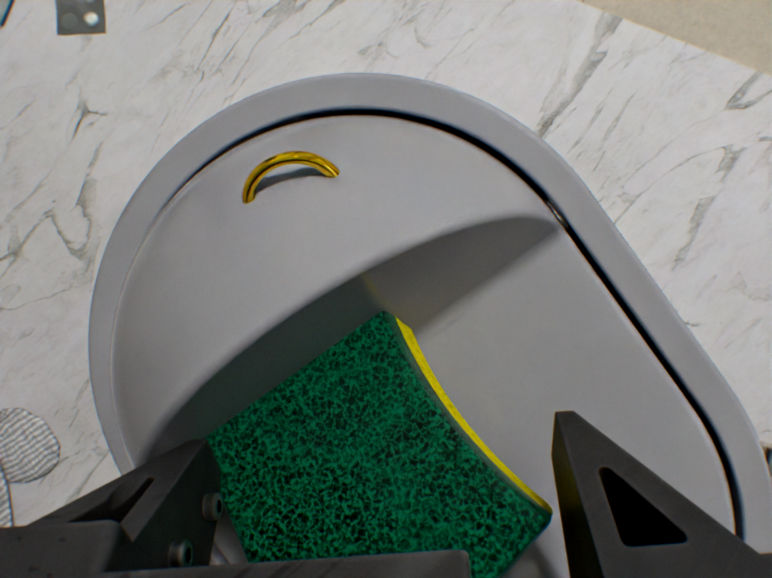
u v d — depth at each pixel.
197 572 0.098
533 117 0.471
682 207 0.468
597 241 0.181
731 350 0.473
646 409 0.184
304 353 0.153
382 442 0.150
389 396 0.152
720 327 0.472
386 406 0.151
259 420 0.160
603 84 0.466
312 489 0.152
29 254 0.507
